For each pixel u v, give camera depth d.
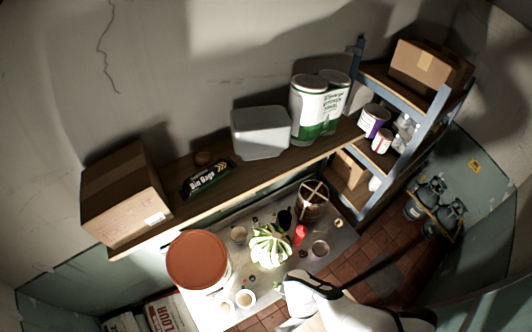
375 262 1.855
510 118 0.955
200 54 0.435
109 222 0.342
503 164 1.153
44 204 0.321
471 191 1.577
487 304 0.541
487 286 0.655
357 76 0.775
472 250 1.249
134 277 0.925
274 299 0.868
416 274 1.756
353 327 0.345
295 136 0.670
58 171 0.329
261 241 0.945
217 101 0.574
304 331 0.806
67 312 0.607
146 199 0.386
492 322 0.397
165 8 0.294
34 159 0.244
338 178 1.303
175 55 0.396
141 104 0.424
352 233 1.127
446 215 1.726
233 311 0.808
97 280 0.709
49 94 0.212
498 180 1.243
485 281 0.747
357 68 0.752
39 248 0.342
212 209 0.527
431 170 1.988
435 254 1.901
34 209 0.289
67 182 0.370
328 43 0.642
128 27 0.270
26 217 0.262
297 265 0.990
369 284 1.705
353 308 0.399
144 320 1.118
